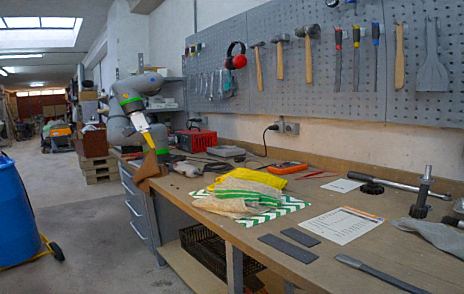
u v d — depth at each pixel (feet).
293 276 1.550
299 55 3.887
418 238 1.776
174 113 8.434
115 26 8.865
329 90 3.593
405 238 1.805
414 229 1.817
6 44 13.237
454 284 1.177
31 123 30.788
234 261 2.581
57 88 47.538
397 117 2.870
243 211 2.369
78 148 11.481
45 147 18.609
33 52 15.518
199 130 5.581
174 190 3.215
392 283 1.278
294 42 3.904
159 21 8.406
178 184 3.454
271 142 5.008
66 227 6.993
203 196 2.970
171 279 4.857
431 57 2.254
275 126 4.530
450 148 2.528
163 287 4.583
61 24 14.301
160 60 8.757
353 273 1.460
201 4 6.105
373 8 2.753
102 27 12.219
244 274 4.231
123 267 5.210
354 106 3.324
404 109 2.780
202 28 6.258
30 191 10.068
